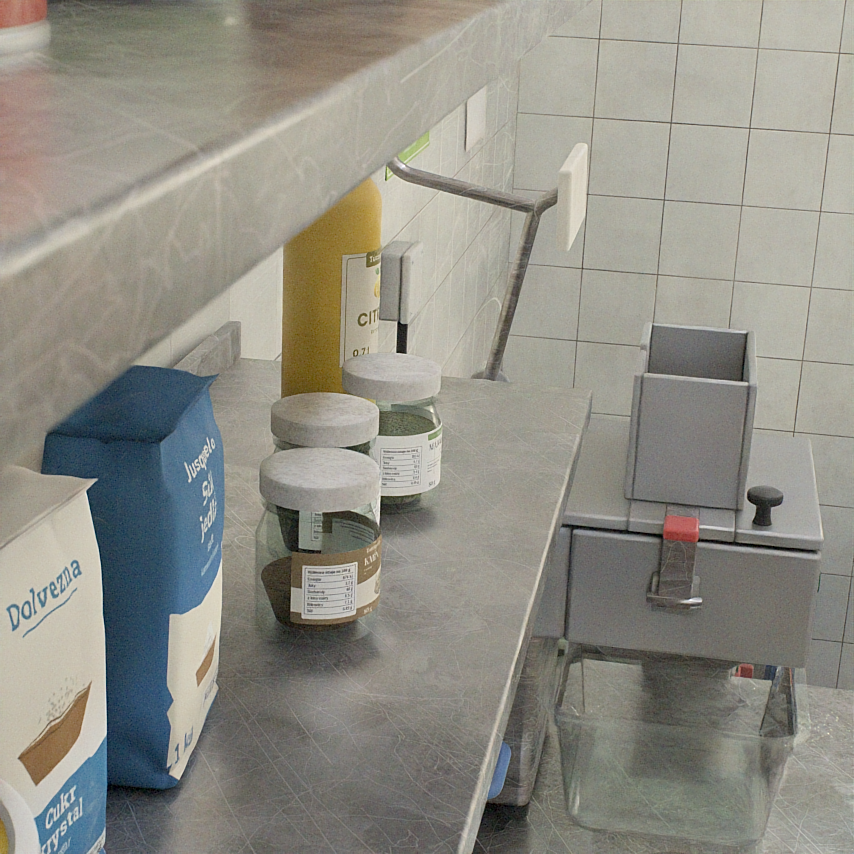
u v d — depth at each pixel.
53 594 0.574
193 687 0.717
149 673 0.685
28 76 0.313
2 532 0.546
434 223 2.393
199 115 0.274
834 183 3.199
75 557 0.593
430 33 0.434
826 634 3.488
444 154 2.423
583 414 1.236
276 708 0.782
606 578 1.572
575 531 1.565
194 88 0.307
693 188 3.250
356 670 0.823
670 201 3.266
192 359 1.223
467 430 1.187
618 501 1.591
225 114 0.277
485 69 0.521
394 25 0.452
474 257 2.854
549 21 0.700
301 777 0.724
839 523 3.408
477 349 3.015
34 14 0.357
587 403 1.263
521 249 1.635
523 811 1.711
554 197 1.613
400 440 1.007
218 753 0.740
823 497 3.397
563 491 1.080
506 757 1.371
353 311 1.128
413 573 0.940
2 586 0.546
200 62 0.348
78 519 0.598
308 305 1.125
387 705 0.790
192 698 0.719
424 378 1.004
